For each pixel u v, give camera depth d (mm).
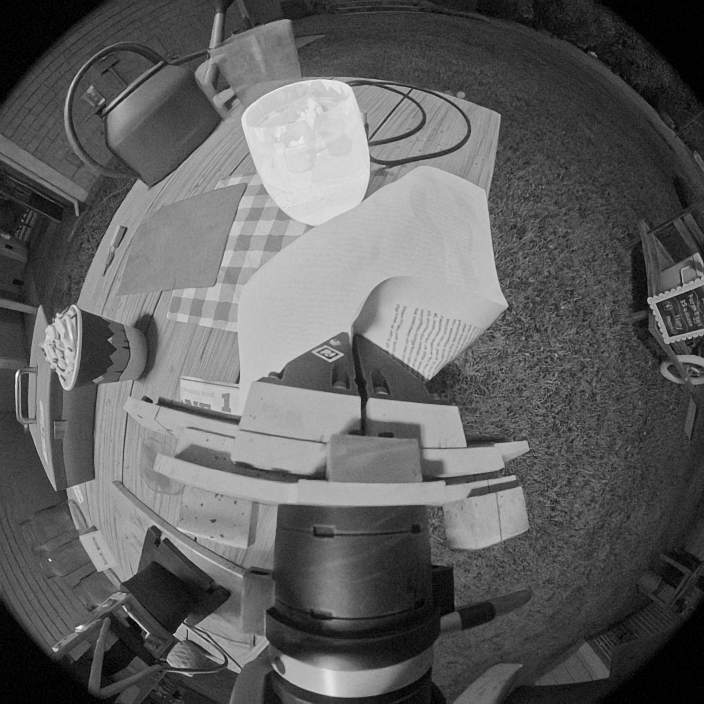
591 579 584
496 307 129
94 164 111
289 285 151
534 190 892
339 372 107
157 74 81
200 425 73
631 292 797
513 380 865
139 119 113
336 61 1193
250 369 175
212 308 187
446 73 1079
